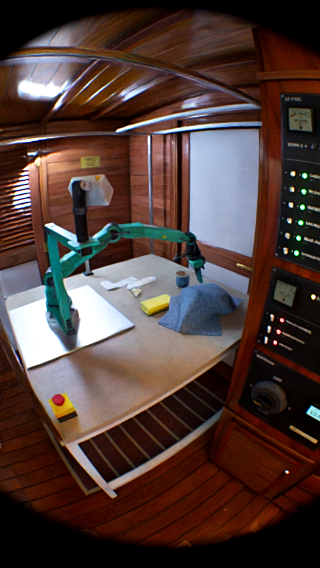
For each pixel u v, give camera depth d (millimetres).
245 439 863
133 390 777
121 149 1947
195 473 1135
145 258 1899
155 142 1717
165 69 411
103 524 756
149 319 1170
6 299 1305
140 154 1899
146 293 1402
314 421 579
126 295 1381
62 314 874
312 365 582
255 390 752
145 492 1008
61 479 1015
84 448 1277
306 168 466
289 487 707
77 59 643
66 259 994
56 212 1793
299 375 624
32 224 1706
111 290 1435
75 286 1480
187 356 936
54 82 836
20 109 1053
